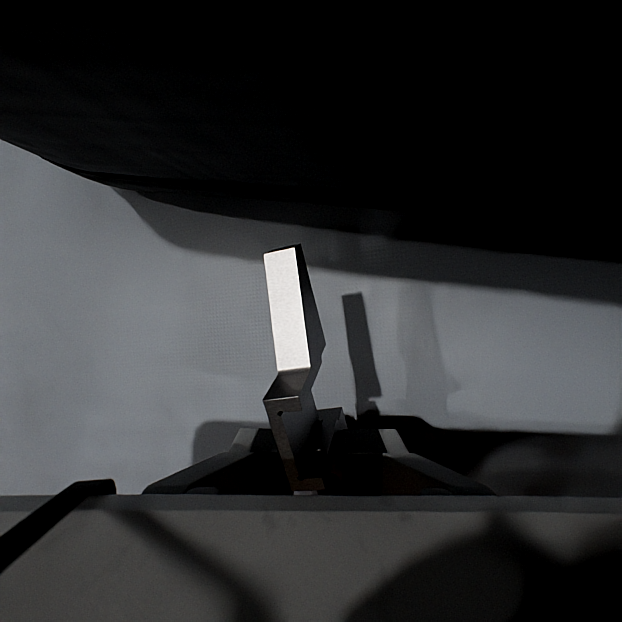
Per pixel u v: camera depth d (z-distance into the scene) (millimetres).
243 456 84
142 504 51
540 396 131
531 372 132
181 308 167
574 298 129
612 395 126
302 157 83
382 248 146
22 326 189
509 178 81
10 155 193
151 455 169
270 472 87
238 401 159
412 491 78
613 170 69
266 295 157
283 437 79
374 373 145
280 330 89
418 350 142
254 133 74
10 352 190
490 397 135
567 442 129
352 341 148
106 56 54
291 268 89
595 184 77
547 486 130
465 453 137
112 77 60
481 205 105
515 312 134
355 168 85
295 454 82
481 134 62
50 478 182
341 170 88
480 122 58
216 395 162
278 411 77
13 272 191
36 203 188
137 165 110
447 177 85
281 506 51
